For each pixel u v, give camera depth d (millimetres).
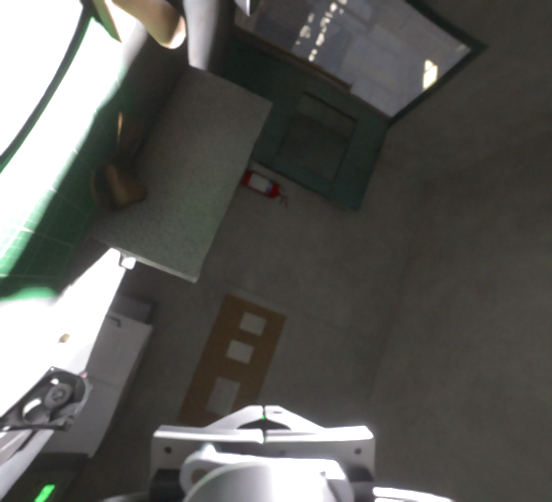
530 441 1625
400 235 3224
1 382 388
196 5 458
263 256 2767
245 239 2740
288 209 2897
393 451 2290
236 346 2585
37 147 249
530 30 1802
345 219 3058
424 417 2172
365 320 2976
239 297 2657
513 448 1663
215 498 70
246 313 2644
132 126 416
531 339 1728
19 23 220
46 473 1645
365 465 107
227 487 73
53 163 279
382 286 3080
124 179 418
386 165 3292
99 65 283
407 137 2822
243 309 2642
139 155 517
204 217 536
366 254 3075
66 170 308
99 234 483
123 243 493
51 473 1649
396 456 2240
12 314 327
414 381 2444
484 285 2166
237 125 576
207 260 2621
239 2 462
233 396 2524
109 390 1126
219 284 2623
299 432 115
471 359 2016
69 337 551
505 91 2042
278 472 78
